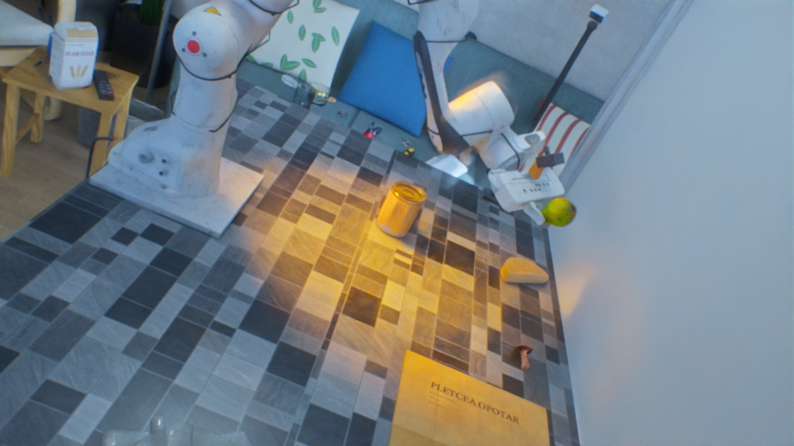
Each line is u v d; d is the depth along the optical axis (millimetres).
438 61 1113
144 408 853
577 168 1795
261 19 1126
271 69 2710
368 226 1467
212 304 1061
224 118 1199
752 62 1146
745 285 902
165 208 1190
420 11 1093
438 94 1149
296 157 1593
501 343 1309
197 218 1205
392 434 988
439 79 1134
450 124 1177
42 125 2337
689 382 930
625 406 1067
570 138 2777
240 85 1800
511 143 1256
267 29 1152
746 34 1212
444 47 1098
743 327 869
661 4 2799
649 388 1022
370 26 2759
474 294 1418
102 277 1010
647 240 1243
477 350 1257
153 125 1234
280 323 1091
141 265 1067
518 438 1096
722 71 1241
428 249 1494
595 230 1516
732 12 1308
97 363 879
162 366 920
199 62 1043
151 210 1194
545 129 2780
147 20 2928
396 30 2780
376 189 1630
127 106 2308
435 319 1283
